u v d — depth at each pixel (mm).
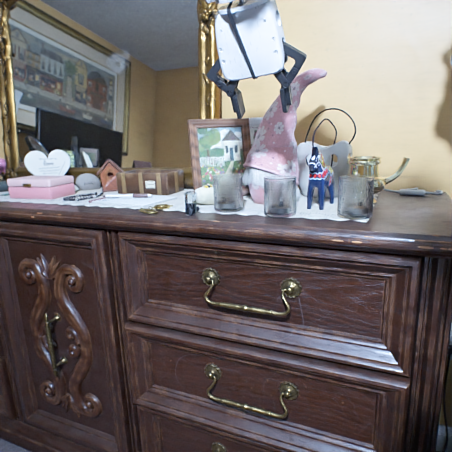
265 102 1118
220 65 618
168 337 845
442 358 645
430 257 621
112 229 861
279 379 787
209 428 877
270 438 804
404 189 945
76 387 1061
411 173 1007
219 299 815
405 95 970
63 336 1051
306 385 765
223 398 827
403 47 946
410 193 932
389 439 698
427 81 943
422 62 938
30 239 996
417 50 936
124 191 1109
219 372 841
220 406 863
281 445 791
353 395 728
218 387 859
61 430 1126
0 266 1060
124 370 973
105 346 956
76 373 1043
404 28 936
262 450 853
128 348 904
